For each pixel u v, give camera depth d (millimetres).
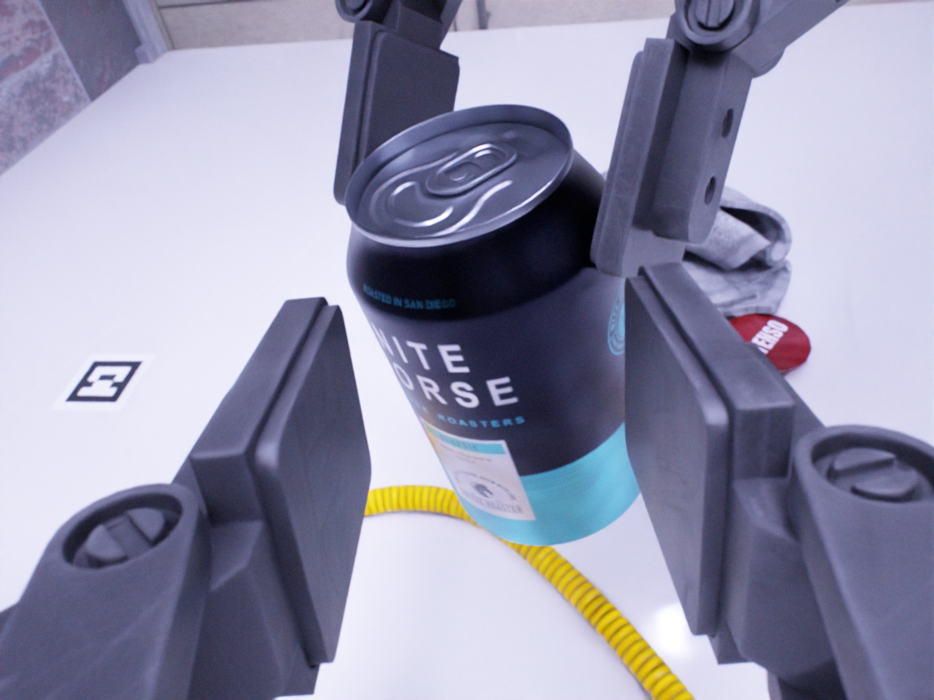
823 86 611
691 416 68
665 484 83
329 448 84
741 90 126
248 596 62
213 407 414
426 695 280
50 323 497
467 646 292
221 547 63
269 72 801
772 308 389
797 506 56
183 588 52
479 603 305
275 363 78
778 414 61
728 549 67
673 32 121
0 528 368
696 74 119
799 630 60
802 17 117
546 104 653
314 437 78
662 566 307
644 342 87
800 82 622
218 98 763
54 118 749
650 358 84
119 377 444
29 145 719
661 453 83
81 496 377
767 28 114
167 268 530
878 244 447
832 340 392
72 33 770
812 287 426
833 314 407
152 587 51
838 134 551
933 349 378
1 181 678
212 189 613
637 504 331
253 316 474
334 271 500
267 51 854
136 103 783
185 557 54
